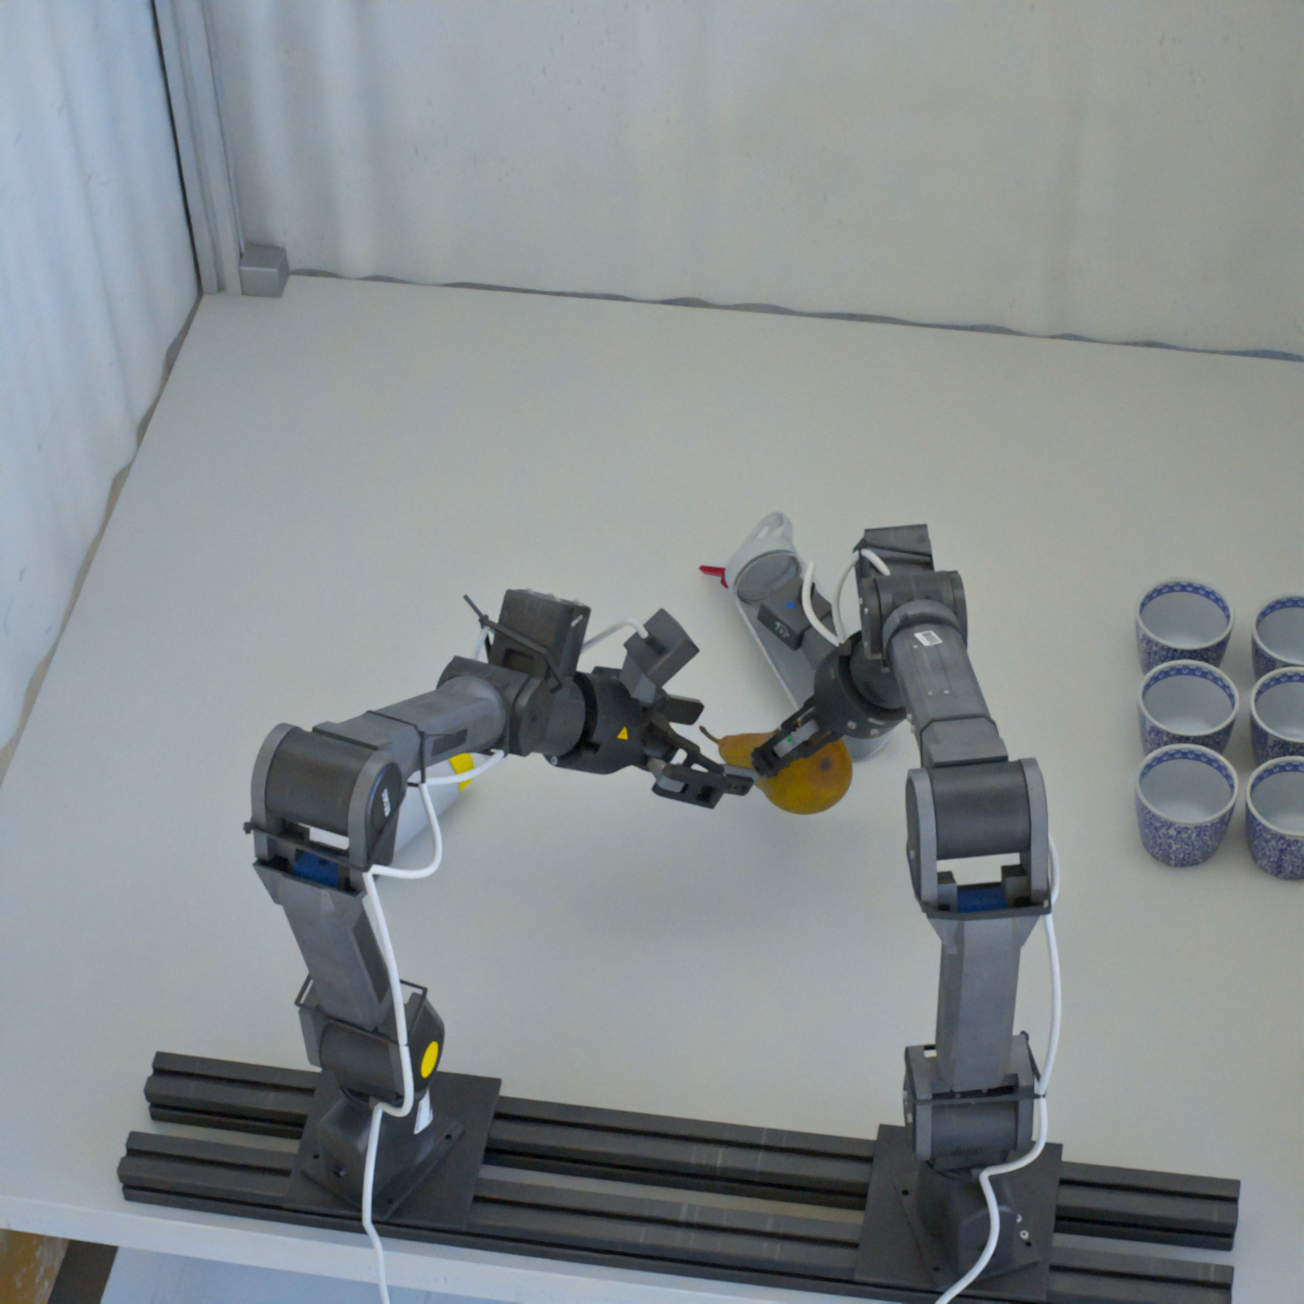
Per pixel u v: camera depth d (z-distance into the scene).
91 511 2.875
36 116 2.631
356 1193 2.325
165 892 2.599
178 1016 2.510
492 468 2.935
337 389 3.021
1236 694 2.611
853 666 2.361
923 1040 2.466
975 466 2.912
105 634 2.808
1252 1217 2.337
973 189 2.930
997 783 2.008
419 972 2.532
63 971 2.546
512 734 2.291
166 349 3.070
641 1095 2.441
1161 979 2.496
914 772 2.020
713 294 3.076
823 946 2.534
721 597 2.808
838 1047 2.465
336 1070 2.269
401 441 2.966
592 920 2.562
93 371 2.855
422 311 3.095
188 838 2.639
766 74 2.880
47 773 2.695
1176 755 2.581
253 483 2.935
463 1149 2.356
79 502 2.846
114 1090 2.462
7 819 2.661
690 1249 2.295
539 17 2.873
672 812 2.638
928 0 2.783
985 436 2.939
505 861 2.609
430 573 2.844
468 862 2.610
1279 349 3.006
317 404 3.007
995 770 2.017
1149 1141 2.390
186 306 3.100
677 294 3.090
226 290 3.130
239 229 3.093
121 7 2.812
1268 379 2.980
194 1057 2.431
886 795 2.642
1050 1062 2.123
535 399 2.999
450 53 2.923
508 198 3.034
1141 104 2.824
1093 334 3.023
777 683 2.734
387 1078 2.247
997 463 2.913
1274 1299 2.286
